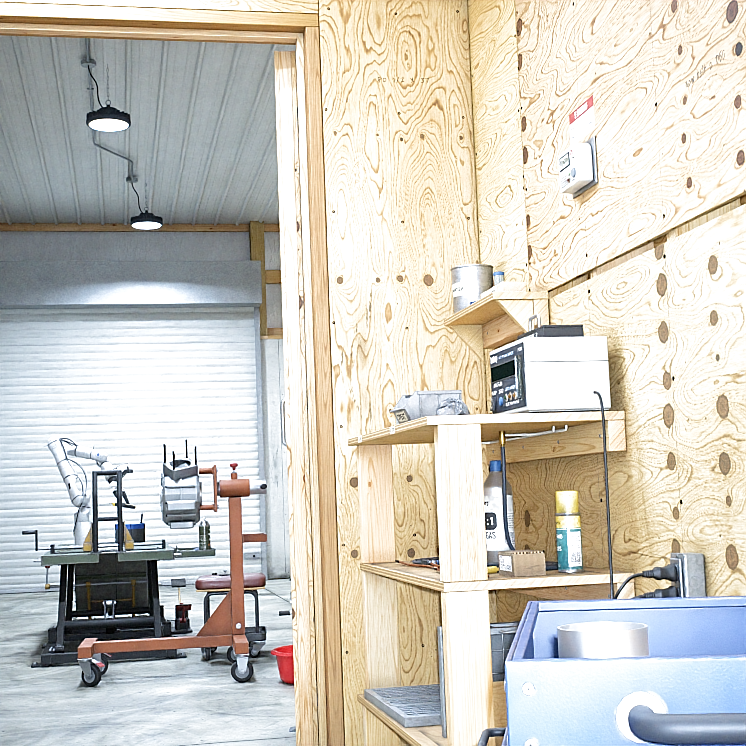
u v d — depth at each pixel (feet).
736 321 7.029
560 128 9.732
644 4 8.156
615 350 8.745
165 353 42.023
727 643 4.967
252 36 11.916
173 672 19.831
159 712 16.066
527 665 3.328
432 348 11.770
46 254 42.306
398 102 11.956
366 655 10.915
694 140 7.491
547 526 10.208
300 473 12.004
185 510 19.254
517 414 8.436
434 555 11.569
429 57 12.064
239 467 42.025
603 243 8.918
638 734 3.132
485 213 11.743
